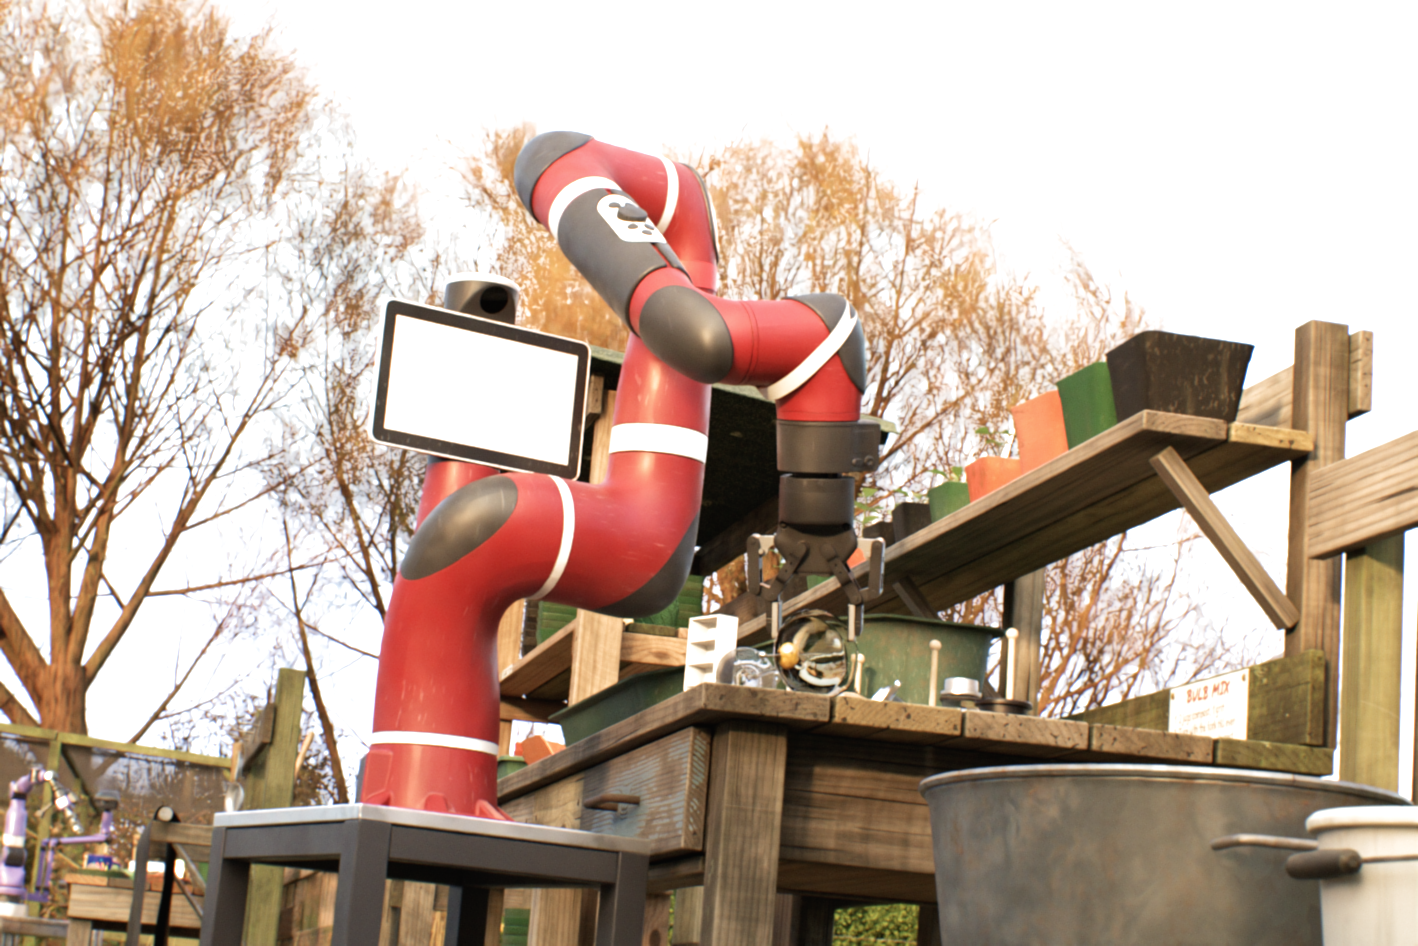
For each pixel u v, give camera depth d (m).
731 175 38.569
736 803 2.572
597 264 2.679
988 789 2.123
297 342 38.796
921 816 2.672
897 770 2.677
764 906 2.557
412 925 6.296
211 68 37.318
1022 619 3.605
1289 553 2.762
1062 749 2.627
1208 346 2.818
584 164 2.812
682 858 2.820
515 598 2.789
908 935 16.975
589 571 2.792
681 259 2.919
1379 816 1.767
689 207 2.917
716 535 5.788
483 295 2.974
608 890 2.700
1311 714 2.669
